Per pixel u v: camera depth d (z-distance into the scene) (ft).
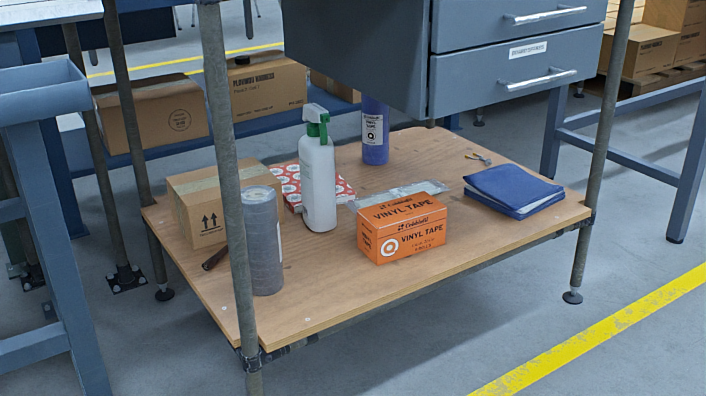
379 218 3.905
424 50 3.191
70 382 4.290
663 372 4.287
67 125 8.643
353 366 4.398
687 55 9.382
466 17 3.171
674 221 5.669
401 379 4.279
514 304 4.986
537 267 5.436
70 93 2.232
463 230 4.303
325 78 7.655
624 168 7.158
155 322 4.854
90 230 6.108
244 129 6.632
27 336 3.146
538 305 4.969
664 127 8.246
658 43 8.819
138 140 4.470
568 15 3.387
